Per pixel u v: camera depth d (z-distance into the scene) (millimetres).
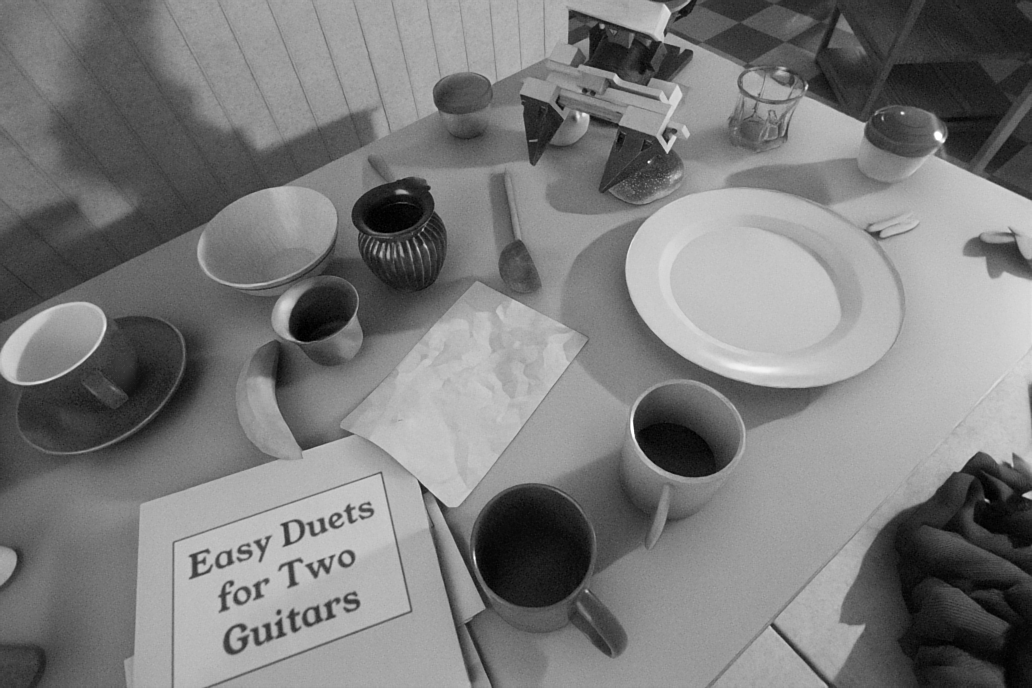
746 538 439
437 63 1209
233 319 609
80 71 843
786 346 531
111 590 451
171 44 892
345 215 694
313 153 1165
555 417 512
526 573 432
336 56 1066
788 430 488
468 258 636
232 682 393
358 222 544
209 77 955
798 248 601
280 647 404
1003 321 536
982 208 623
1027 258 559
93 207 973
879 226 608
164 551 448
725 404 403
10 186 881
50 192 919
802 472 466
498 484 479
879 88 1733
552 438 500
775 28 2303
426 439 495
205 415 540
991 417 807
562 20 1344
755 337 539
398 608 414
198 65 934
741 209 627
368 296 614
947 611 594
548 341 560
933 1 1847
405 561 432
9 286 971
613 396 520
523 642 408
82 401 498
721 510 453
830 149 700
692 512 438
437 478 474
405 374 549
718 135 732
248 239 638
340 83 1104
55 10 783
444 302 601
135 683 397
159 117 947
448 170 731
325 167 753
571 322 573
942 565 649
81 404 502
